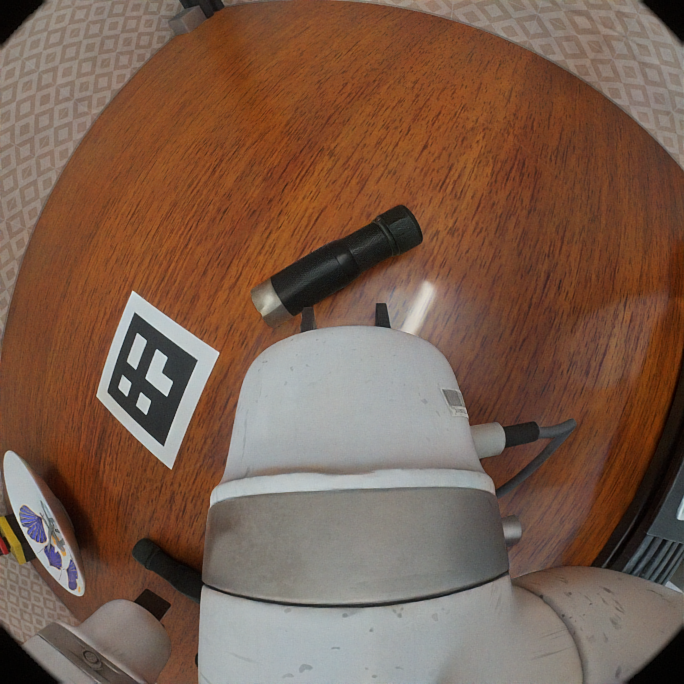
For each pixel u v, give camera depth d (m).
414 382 0.080
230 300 0.186
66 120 0.192
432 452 0.065
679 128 0.100
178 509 0.181
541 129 0.168
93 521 0.192
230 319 0.185
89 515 0.193
